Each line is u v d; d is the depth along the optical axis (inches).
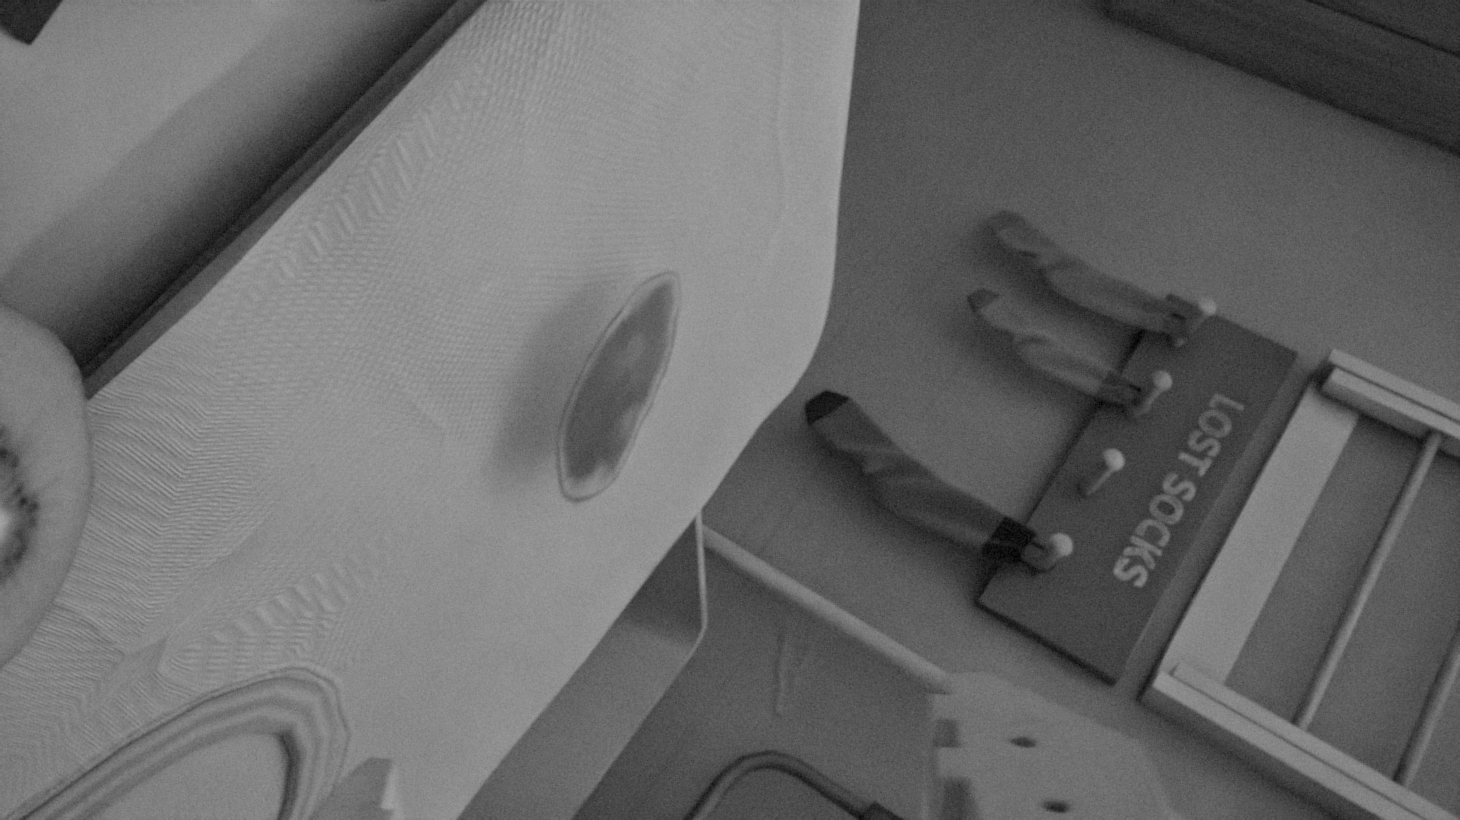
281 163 8.50
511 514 13.76
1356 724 45.41
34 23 6.42
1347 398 51.33
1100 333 54.70
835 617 45.70
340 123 8.48
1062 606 47.40
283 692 11.51
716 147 13.33
